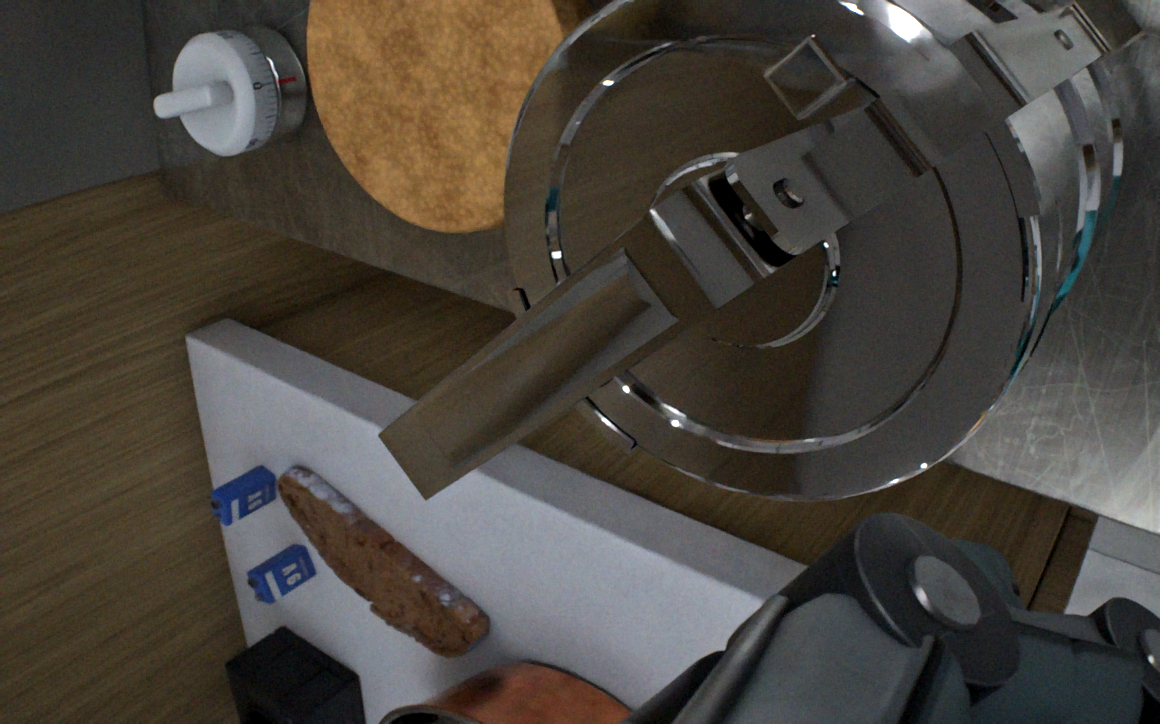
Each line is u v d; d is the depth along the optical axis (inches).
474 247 18.09
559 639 21.43
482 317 29.59
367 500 23.74
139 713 29.00
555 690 20.83
